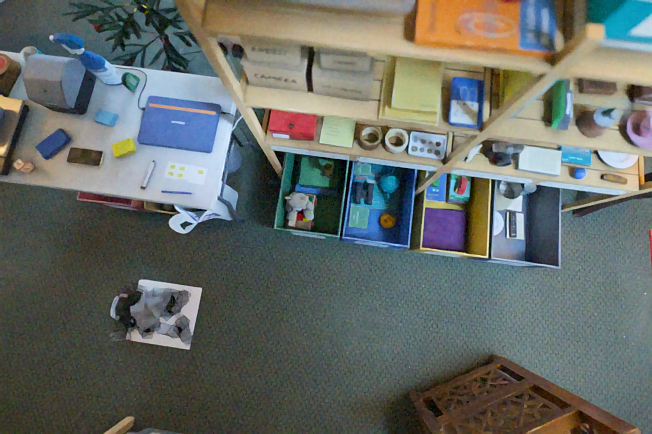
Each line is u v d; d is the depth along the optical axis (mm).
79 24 2233
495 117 882
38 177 1248
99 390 1786
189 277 1897
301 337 1827
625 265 1884
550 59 654
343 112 983
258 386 1781
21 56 1246
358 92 945
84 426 1752
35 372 1807
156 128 1258
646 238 1912
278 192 1989
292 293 1874
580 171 1226
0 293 1891
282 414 1753
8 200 1998
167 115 1268
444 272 1887
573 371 1778
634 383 1763
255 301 1867
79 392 1785
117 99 1307
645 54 654
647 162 2001
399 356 1802
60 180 1245
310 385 1779
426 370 1787
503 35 642
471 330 1824
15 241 1949
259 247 1926
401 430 1732
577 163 1264
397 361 1798
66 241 1946
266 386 1780
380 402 1759
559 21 674
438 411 1747
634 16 566
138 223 1962
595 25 566
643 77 645
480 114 963
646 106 976
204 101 1302
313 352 1811
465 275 1883
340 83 913
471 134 1002
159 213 1972
